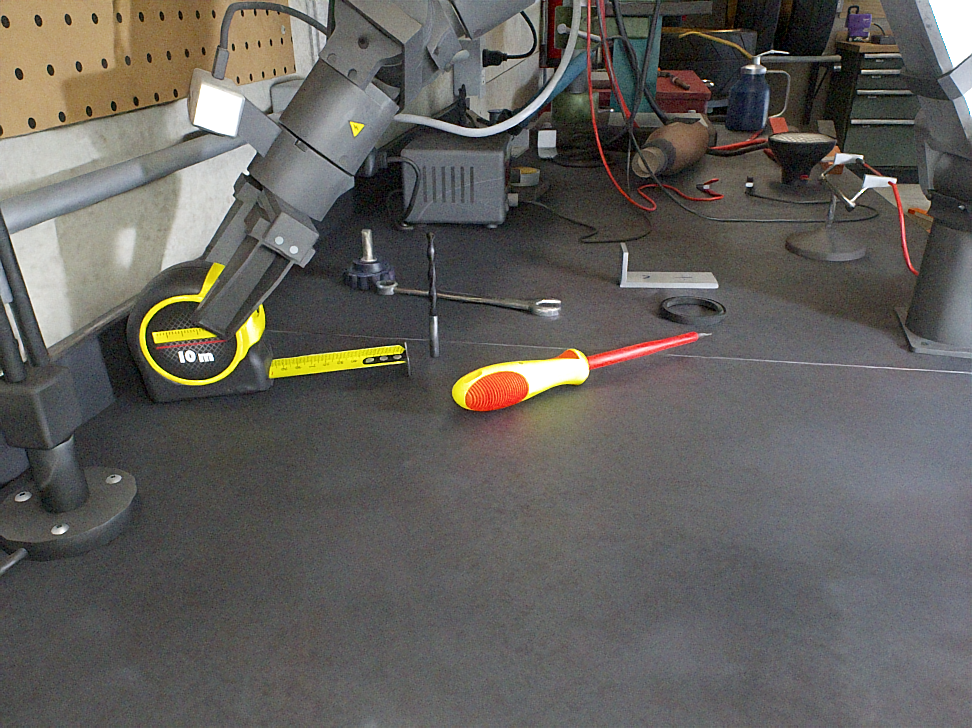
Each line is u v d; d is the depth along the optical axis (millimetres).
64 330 504
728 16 5374
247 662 321
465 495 426
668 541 389
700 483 435
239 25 655
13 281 357
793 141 1067
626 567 371
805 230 898
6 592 360
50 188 443
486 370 503
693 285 725
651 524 401
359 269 730
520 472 446
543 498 423
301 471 449
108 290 545
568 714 296
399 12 453
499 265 792
